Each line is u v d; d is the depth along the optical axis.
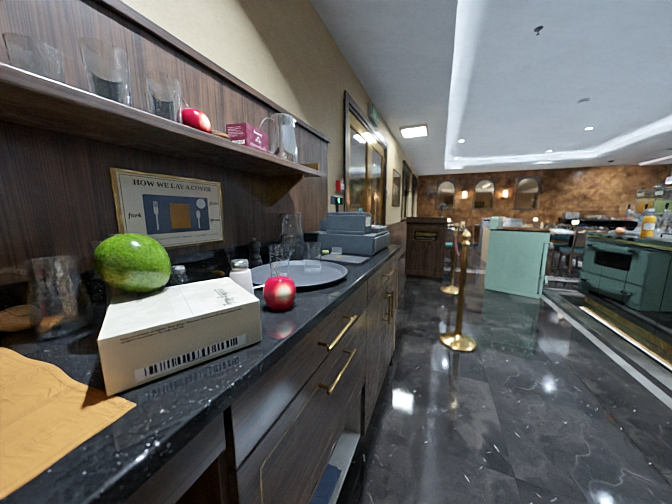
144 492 0.236
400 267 4.754
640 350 1.917
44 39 0.484
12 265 0.465
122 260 0.373
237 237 0.979
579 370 1.669
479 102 3.246
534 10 1.767
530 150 5.724
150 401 0.276
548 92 2.967
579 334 2.165
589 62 2.372
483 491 0.941
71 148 0.528
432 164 6.292
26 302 0.476
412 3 1.445
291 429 0.487
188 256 0.780
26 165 0.473
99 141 0.571
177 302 0.381
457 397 1.419
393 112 3.026
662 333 1.886
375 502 0.904
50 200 0.505
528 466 1.035
